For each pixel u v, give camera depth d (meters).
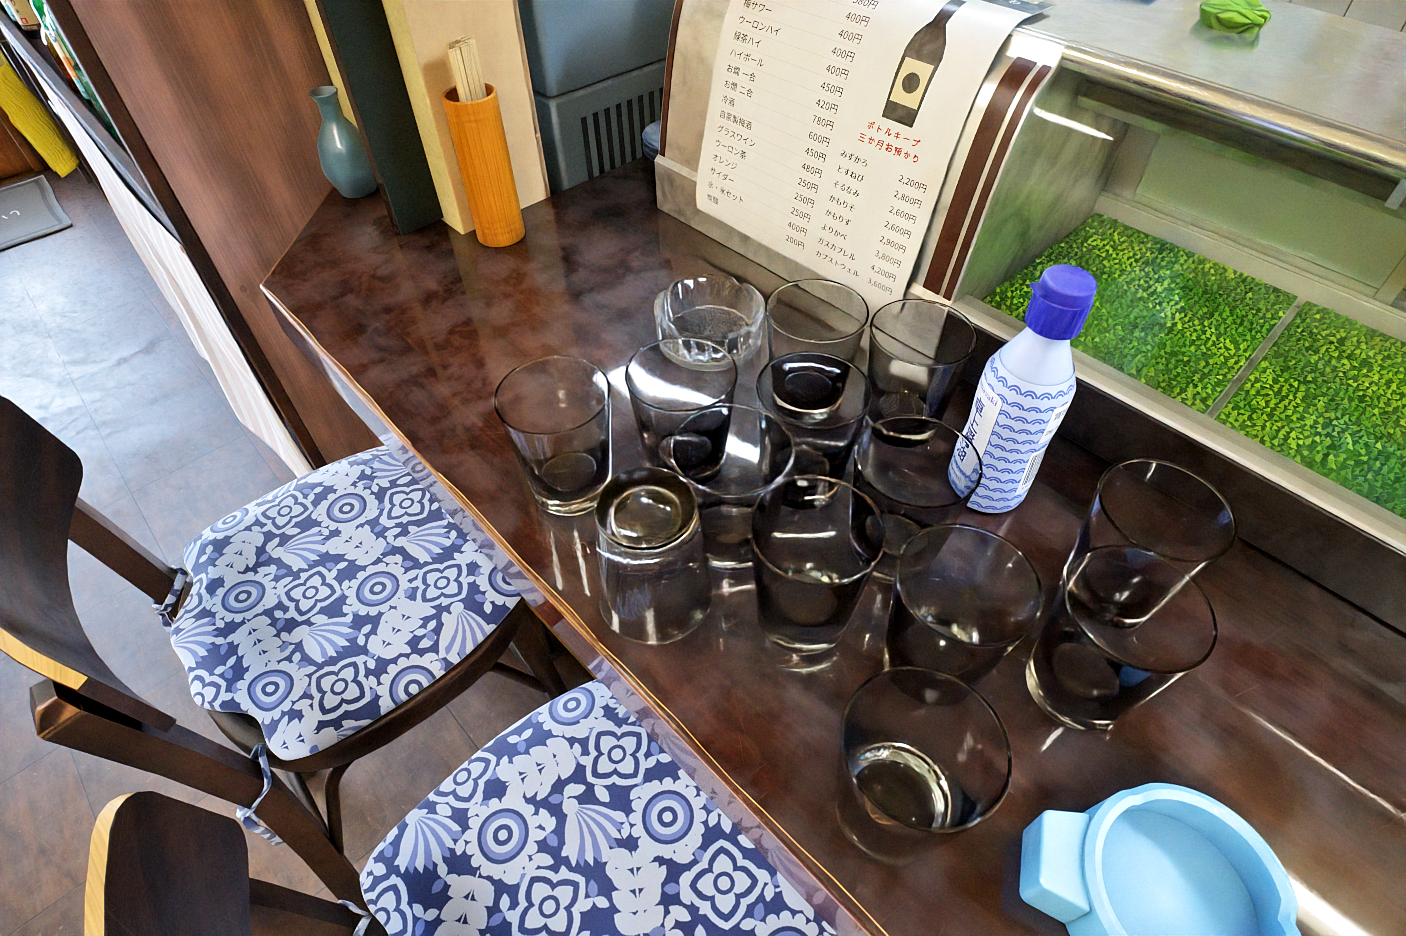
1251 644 0.532
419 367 0.742
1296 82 0.524
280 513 0.981
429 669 0.841
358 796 1.374
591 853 0.704
